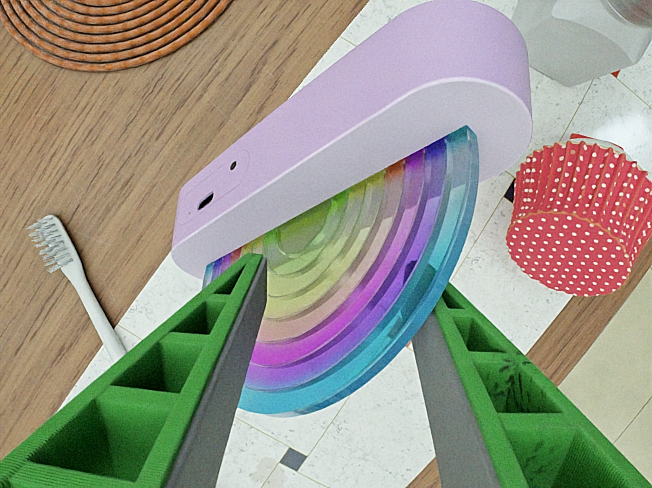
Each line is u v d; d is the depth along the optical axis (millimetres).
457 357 70
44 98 224
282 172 110
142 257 234
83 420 53
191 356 71
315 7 221
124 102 225
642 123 228
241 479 249
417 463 249
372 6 220
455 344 73
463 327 84
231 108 226
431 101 86
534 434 54
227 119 227
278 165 113
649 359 1035
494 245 235
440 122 90
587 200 170
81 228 232
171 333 73
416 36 89
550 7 168
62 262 219
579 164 177
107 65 219
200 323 84
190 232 140
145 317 237
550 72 217
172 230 233
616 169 170
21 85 223
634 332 1025
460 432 60
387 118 91
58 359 241
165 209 232
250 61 224
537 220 181
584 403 1045
